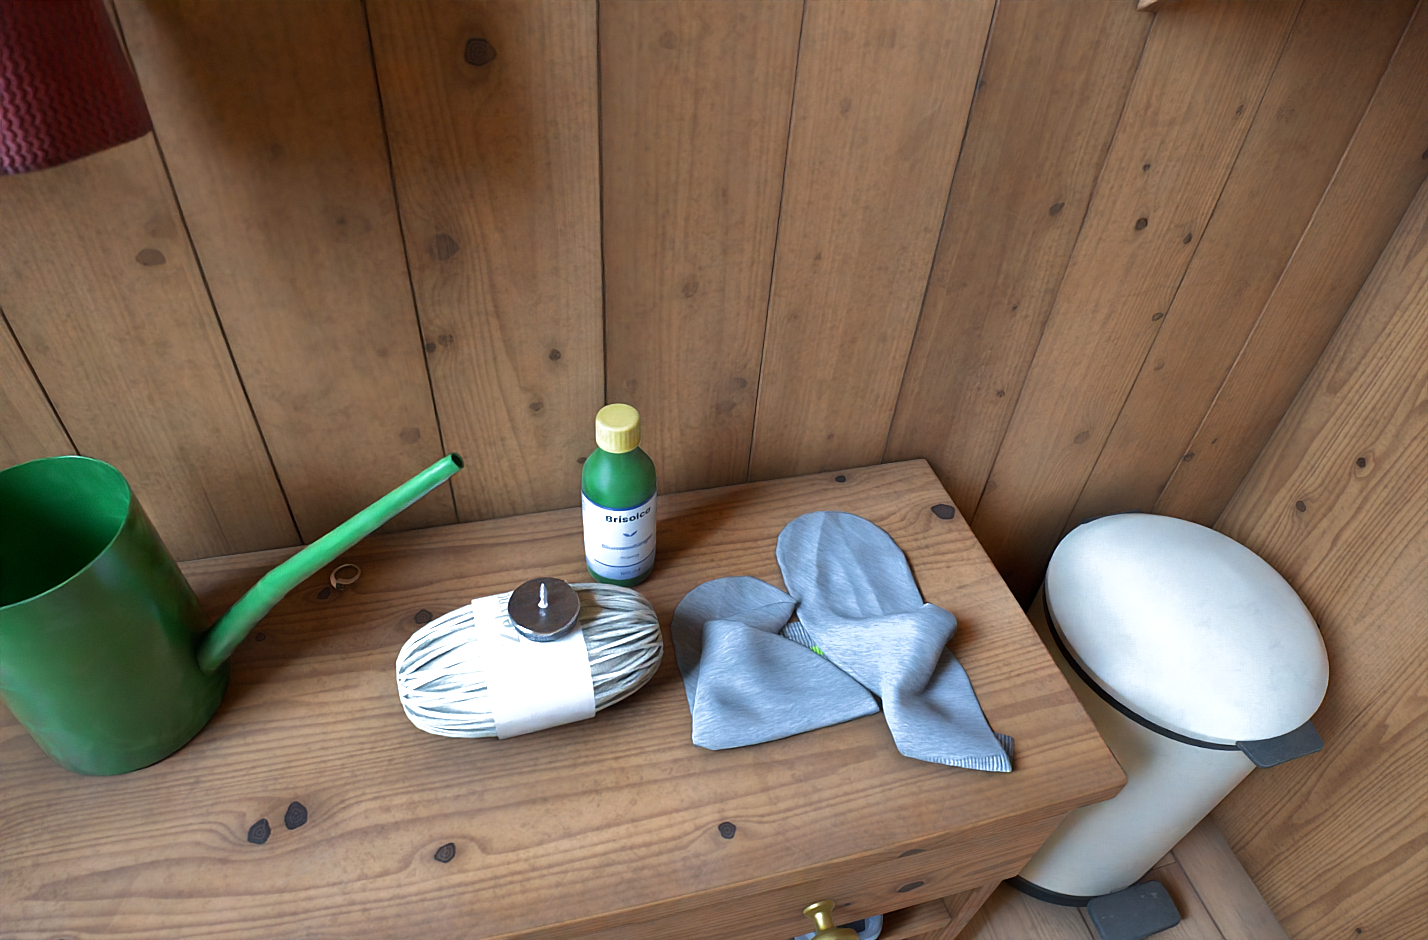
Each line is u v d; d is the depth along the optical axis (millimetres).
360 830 456
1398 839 718
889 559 614
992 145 524
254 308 479
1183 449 798
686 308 554
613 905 434
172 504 556
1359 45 534
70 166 401
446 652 462
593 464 532
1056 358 669
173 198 426
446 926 422
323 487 579
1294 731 642
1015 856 547
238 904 421
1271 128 565
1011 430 715
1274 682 651
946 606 592
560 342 548
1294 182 604
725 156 489
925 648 528
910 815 478
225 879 430
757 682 525
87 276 440
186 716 478
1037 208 565
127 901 417
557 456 612
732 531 636
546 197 479
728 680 520
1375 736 736
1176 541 752
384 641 549
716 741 493
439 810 467
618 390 586
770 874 451
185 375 496
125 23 367
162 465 534
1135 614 692
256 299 476
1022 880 874
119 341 470
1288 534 812
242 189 433
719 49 446
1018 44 482
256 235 451
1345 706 765
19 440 494
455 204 468
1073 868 824
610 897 437
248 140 417
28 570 474
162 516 561
